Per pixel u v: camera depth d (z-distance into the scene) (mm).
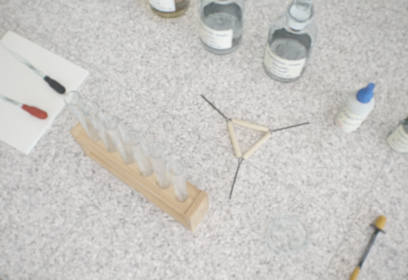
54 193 591
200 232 570
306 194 588
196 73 659
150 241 566
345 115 586
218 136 620
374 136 619
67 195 590
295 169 601
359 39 680
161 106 638
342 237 567
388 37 681
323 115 632
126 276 550
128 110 636
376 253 559
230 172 600
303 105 638
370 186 592
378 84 650
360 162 605
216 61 666
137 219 577
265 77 655
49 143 618
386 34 683
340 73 657
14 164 606
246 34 684
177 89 649
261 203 584
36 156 611
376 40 679
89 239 568
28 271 553
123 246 564
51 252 562
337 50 672
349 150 611
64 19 697
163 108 637
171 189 514
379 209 580
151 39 682
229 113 634
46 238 568
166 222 575
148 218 577
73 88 644
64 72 654
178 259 557
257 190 591
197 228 572
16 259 559
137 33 686
